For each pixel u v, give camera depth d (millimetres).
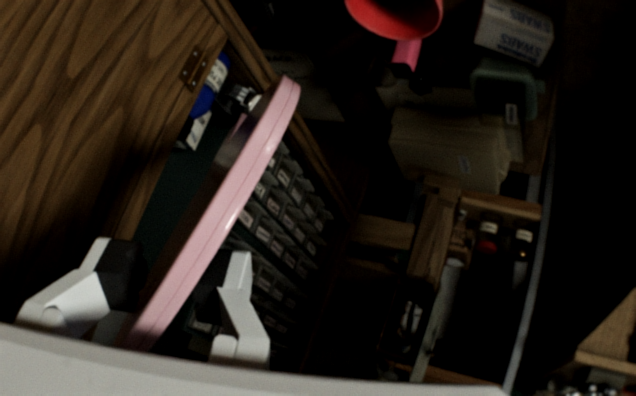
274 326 795
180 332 929
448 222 1066
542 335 1307
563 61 1192
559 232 1392
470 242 1254
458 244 1238
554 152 1092
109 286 142
